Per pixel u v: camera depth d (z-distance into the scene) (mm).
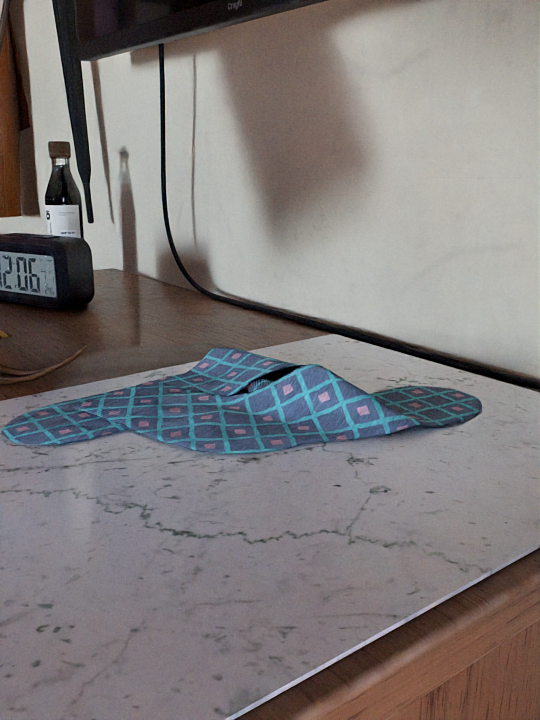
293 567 291
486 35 527
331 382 452
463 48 544
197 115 857
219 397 481
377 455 399
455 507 340
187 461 393
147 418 446
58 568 292
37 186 1338
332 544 308
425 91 580
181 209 926
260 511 337
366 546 307
